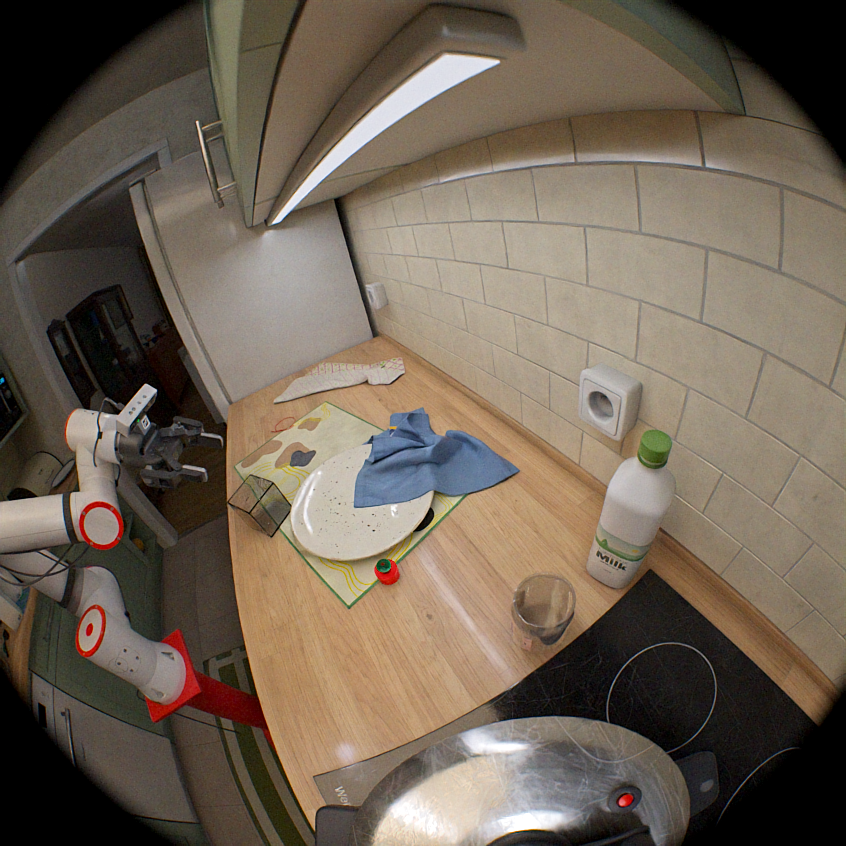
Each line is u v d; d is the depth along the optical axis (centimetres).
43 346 90.1
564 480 55.3
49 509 25.3
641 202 23.9
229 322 96.9
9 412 69.1
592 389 38.8
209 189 72.2
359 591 46.3
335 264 105.6
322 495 62.5
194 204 72.2
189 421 46.7
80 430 34.8
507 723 16.6
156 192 62.8
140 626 107.0
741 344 21.6
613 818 7.6
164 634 125.8
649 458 27.2
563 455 56.9
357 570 49.4
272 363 111.1
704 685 22.7
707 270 21.7
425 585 45.7
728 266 19.4
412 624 41.1
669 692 24.2
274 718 30.8
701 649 26.5
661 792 7.9
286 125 15.3
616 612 35.1
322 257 102.3
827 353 13.0
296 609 45.1
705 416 28.7
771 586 23.1
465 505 55.9
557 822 8.6
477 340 66.0
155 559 160.9
